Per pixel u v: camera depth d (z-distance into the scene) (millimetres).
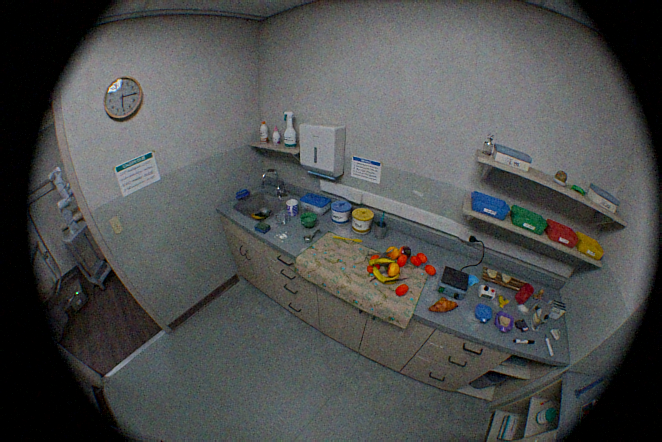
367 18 874
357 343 1330
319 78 1222
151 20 546
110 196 791
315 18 1004
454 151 1017
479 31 637
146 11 448
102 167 697
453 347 858
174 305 1388
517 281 986
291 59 1246
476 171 994
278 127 1603
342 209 1397
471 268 1120
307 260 1145
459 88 849
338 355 1464
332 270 1092
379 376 1310
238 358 1330
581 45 339
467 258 1196
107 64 470
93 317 1087
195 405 888
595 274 575
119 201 858
